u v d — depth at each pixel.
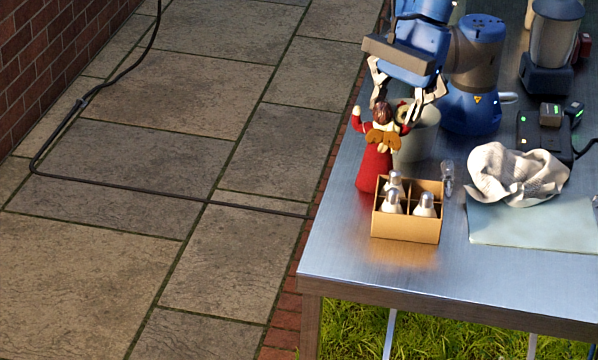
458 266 1.573
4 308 2.716
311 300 1.582
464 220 1.678
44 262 2.888
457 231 1.651
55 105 3.648
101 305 2.743
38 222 3.048
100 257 2.918
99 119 3.584
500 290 1.527
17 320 2.678
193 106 3.684
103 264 2.892
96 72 3.877
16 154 3.365
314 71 3.960
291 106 3.721
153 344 2.624
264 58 4.035
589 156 1.866
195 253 2.953
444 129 1.928
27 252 2.923
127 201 3.161
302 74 3.935
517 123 1.901
